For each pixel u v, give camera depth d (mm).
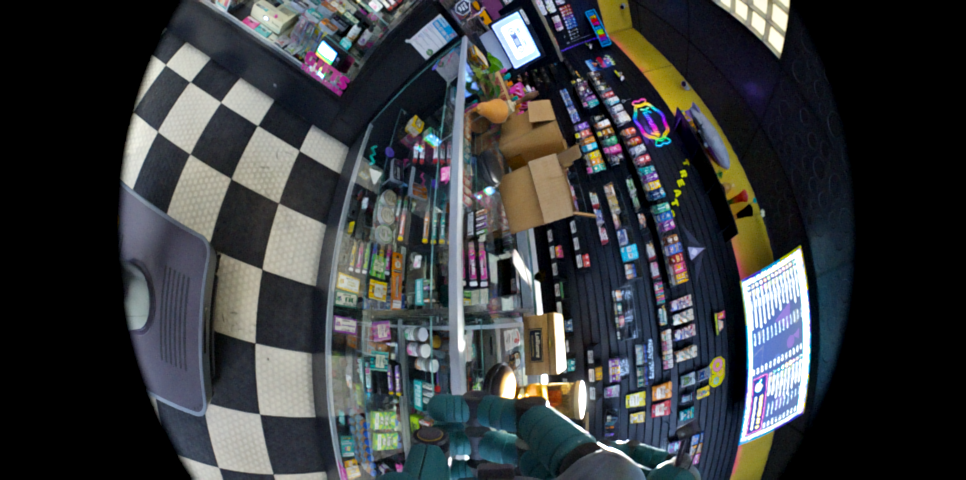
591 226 1845
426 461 96
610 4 1862
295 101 706
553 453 78
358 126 985
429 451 109
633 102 1810
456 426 160
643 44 1930
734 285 903
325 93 741
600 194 1871
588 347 1423
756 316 547
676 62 1515
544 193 459
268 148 628
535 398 146
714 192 1106
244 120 481
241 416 228
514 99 744
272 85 561
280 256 651
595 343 1509
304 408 519
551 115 534
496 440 136
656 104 1690
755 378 387
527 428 111
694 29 870
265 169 615
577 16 2164
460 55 582
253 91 502
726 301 917
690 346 993
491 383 278
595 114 2138
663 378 1079
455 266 318
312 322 720
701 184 1274
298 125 790
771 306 446
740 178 997
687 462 89
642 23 1759
